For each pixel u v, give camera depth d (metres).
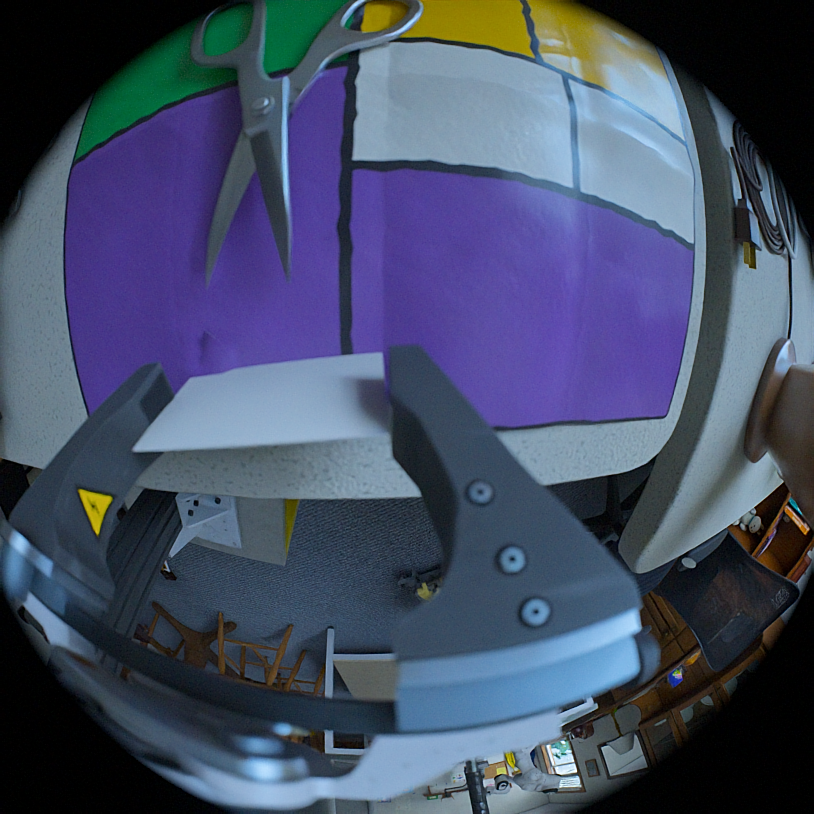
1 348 0.084
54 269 0.081
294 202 0.095
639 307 0.119
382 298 0.113
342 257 0.105
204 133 0.074
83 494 0.057
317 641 1.540
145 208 0.083
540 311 0.116
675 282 0.115
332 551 1.180
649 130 0.077
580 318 0.121
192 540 0.508
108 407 0.072
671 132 0.076
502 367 0.124
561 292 0.114
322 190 0.094
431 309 0.114
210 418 0.087
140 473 0.084
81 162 0.057
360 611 1.391
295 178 0.091
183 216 0.089
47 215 0.064
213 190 0.087
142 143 0.066
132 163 0.071
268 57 0.061
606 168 0.091
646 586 0.876
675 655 0.926
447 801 1.716
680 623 1.009
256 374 0.111
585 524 1.087
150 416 0.085
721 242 0.116
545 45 0.060
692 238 0.104
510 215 0.100
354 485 0.147
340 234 0.101
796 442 0.105
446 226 0.102
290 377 0.107
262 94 0.063
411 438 0.078
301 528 1.118
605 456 0.156
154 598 1.363
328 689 1.085
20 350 0.091
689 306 0.121
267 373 0.111
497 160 0.090
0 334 0.079
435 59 0.068
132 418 0.077
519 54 0.065
